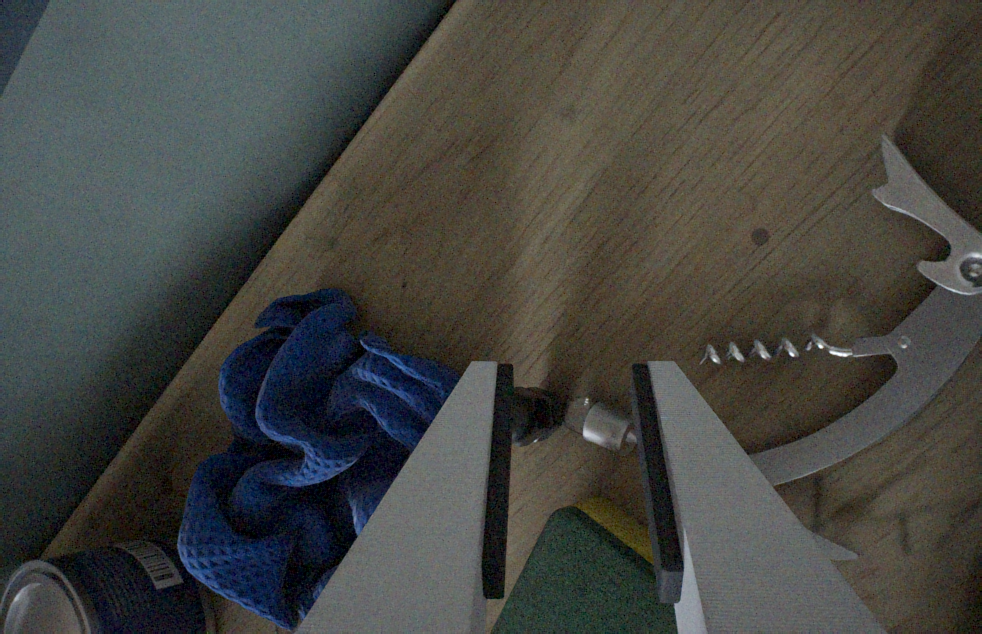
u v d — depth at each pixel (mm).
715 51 307
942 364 252
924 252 264
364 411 376
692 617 72
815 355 281
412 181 388
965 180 259
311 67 382
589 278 332
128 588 427
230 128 383
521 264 351
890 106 272
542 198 347
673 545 78
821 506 278
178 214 407
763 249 293
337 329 386
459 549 74
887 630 265
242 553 366
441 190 378
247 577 366
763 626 65
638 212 321
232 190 415
